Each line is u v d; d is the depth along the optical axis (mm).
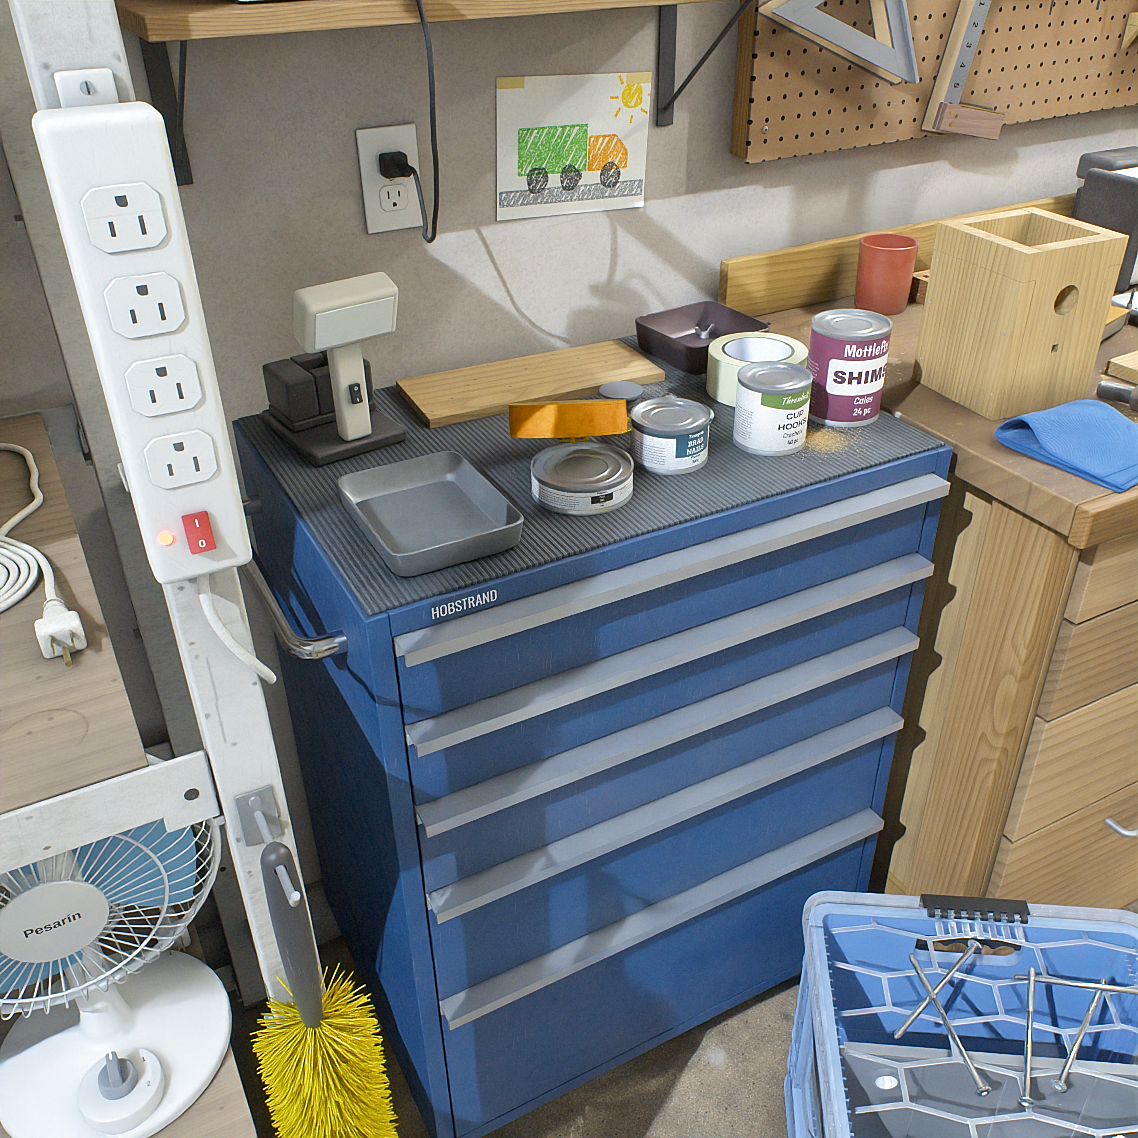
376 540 964
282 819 737
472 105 1257
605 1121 1506
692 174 1438
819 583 1165
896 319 1524
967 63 1480
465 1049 1259
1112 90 1665
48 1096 971
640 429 1102
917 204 1649
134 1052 992
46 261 1048
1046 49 1565
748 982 1498
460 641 932
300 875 770
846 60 1414
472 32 1219
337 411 1139
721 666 1153
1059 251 1152
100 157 473
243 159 1168
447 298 1355
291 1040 778
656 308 1512
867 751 1366
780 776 1256
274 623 1018
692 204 1460
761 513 1072
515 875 1126
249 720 686
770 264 1511
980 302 1213
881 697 1324
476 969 1199
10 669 762
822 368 1179
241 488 1345
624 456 1090
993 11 1489
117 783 666
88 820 669
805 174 1525
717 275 1535
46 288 1059
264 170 1183
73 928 842
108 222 484
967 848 1400
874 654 1233
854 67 1425
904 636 1261
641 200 1418
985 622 1263
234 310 1238
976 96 1545
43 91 478
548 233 1379
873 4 1394
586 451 1102
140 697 1416
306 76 1159
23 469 1022
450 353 1393
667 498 1070
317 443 1150
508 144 1298
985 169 1680
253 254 1219
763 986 1524
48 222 1033
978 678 1298
